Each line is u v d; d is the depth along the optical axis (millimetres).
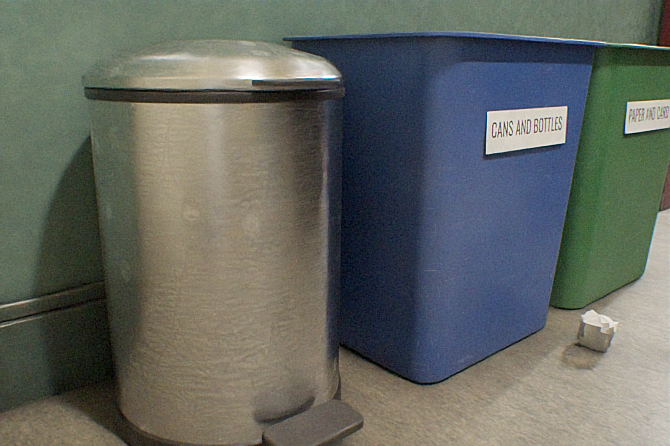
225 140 478
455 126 607
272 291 526
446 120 603
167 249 502
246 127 480
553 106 720
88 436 600
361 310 754
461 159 625
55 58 613
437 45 582
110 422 624
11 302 628
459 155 621
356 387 700
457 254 664
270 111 485
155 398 548
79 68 630
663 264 1144
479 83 613
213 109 470
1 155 598
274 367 546
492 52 614
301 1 797
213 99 466
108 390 686
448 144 612
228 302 514
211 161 480
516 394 687
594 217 877
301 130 508
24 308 635
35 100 608
